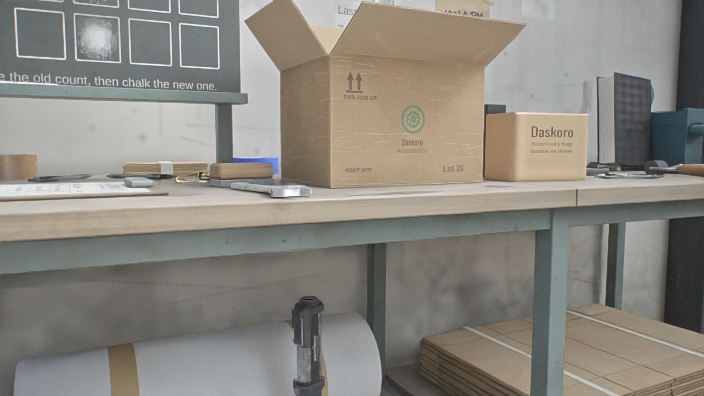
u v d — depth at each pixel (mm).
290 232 722
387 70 897
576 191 893
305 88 940
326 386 1193
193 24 1062
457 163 979
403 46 874
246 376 1126
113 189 765
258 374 1137
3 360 1217
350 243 762
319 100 891
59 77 973
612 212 981
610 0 1916
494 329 1622
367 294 1549
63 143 1231
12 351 1223
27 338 1234
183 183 977
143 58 1029
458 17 834
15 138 1191
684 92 2077
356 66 871
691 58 2048
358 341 1258
